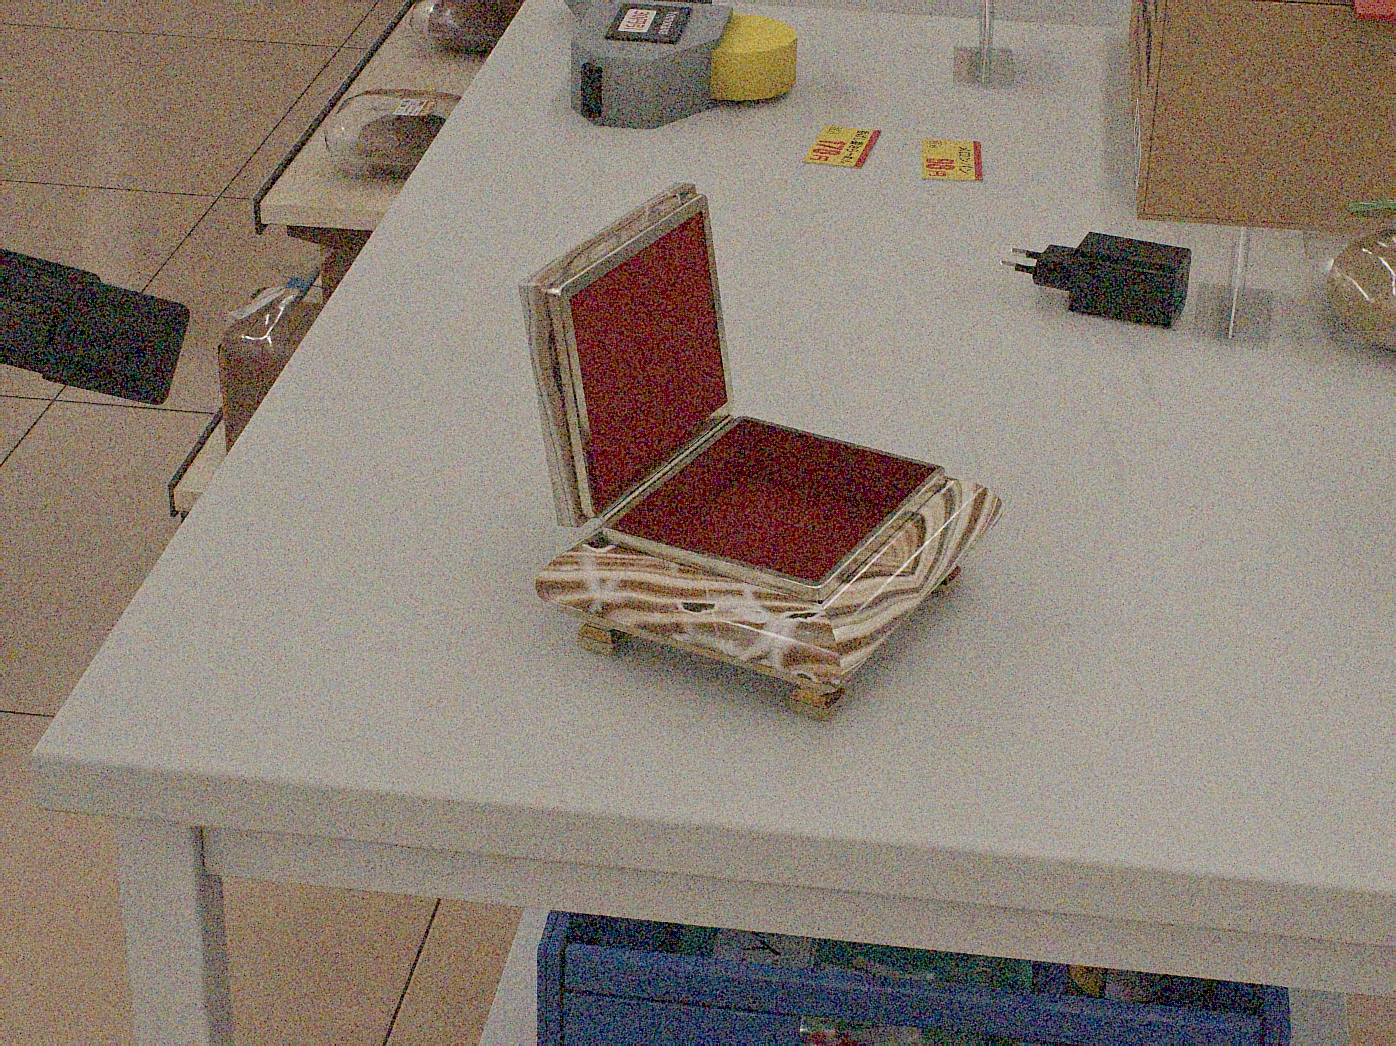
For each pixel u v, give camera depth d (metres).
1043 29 1.685
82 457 2.794
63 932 2.092
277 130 3.647
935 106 1.556
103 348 0.813
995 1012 1.326
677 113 1.523
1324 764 0.961
